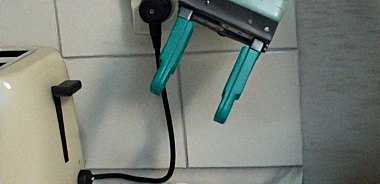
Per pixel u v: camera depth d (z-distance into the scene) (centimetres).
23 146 85.0
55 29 104.5
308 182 105.1
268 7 76.9
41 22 104.5
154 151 106.9
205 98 103.7
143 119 105.9
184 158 106.5
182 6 77.5
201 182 102.0
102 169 109.1
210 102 103.7
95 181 105.1
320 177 104.7
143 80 104.4
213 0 76.9
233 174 103.7
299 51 100.5
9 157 84.9
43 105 87.3
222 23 77.8
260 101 102.6
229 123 104.1
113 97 105.7
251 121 103.5
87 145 108.3
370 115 101.3
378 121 101.3
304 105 102.4
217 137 104.9
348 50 99.5
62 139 90.8
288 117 102.6
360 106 101.2
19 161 85.1
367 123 101.6
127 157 107.8
